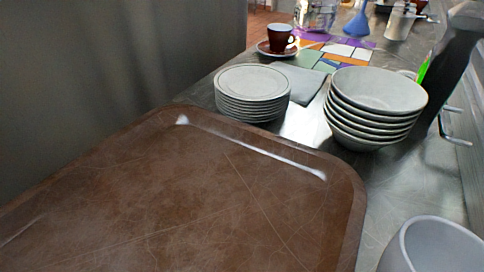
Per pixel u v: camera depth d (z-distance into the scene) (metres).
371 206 0.360
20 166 0.379
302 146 0.355
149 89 0.576
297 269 0.242
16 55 0.332
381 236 0.324
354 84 0.455
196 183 0.319
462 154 0.431
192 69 0.689
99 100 0.460
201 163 0.346
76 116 0.429
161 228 0.270
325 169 0.335
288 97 0.498
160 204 0.293
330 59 0.772
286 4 5.249
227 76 0.527
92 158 0.325
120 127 0.530
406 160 0.436
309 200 0.305
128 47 0.484
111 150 0.343
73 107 0.419
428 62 0.417
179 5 0.567
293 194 0.311
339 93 0.377
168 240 0.260
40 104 0.377
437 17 1.088
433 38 0.976
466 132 0.446
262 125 0.499
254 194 0.309
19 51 0.333
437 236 0.245
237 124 0.389
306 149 0.350
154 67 0.555
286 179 0.330
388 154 0.447
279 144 0.360
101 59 0.444
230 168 0.341
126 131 0.366
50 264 0.237
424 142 0.477
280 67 0.704
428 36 0.993
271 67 0.557
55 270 0.233
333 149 0.452
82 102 0.428
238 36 0.880
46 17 0.343
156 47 0.537
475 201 0.347
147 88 0.571
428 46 0.901
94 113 0.456
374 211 0.353
